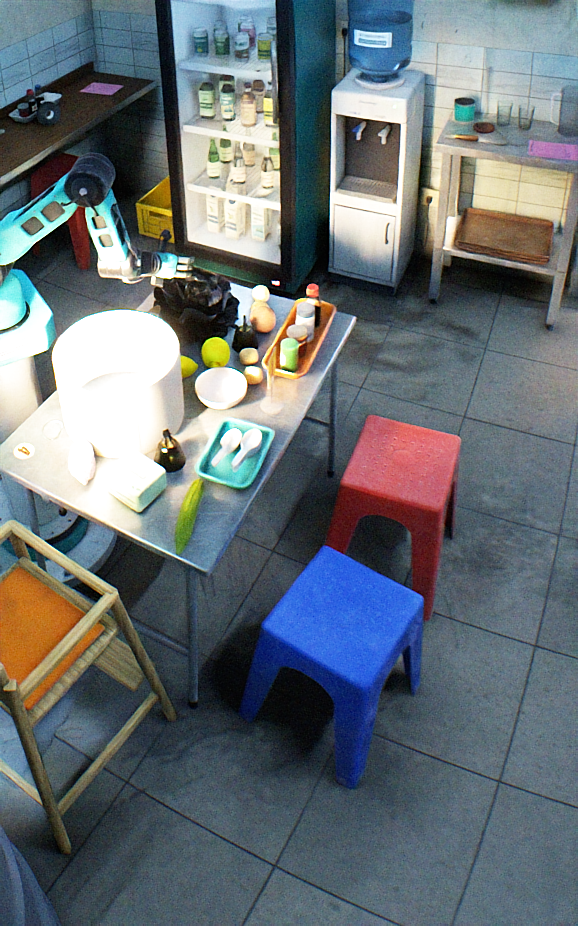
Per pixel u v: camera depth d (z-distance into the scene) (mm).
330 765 1326
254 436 1568
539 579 1705
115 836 1210
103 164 1632
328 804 1235
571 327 2698
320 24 3027
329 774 1305
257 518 2082
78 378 1789
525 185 2940
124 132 4154
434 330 2827
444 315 2907
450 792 1208
